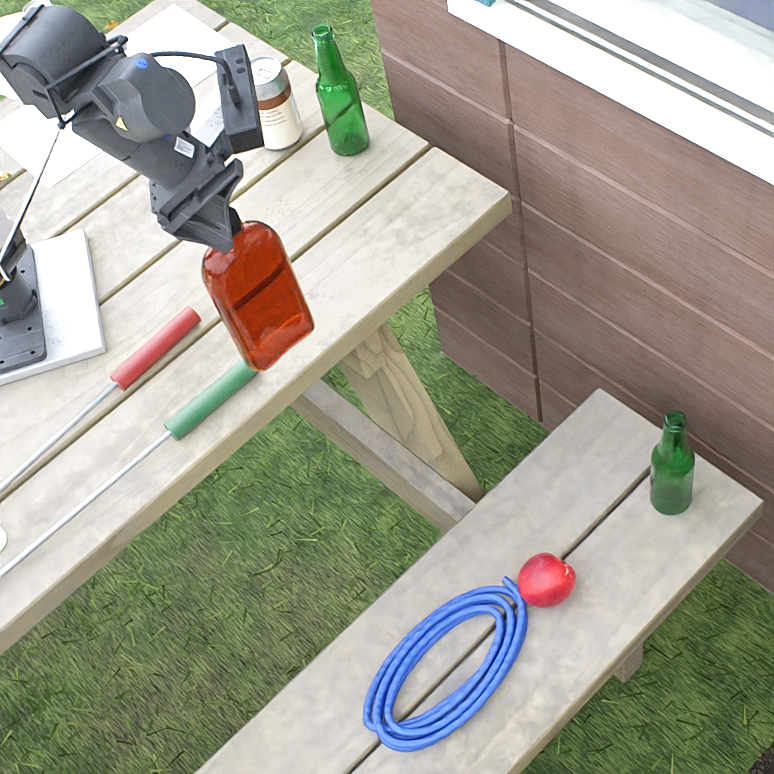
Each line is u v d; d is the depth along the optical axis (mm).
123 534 1420
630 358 1856
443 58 1688
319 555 2202
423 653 1589
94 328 1563
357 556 2189
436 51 1689
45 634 2202
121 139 1116
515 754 1503
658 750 1914
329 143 1706
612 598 1595
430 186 1629
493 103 1669
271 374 1497
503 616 1611
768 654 1970
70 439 1494
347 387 2399
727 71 1341
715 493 1656
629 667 1635
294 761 1543
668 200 1517
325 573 2180
